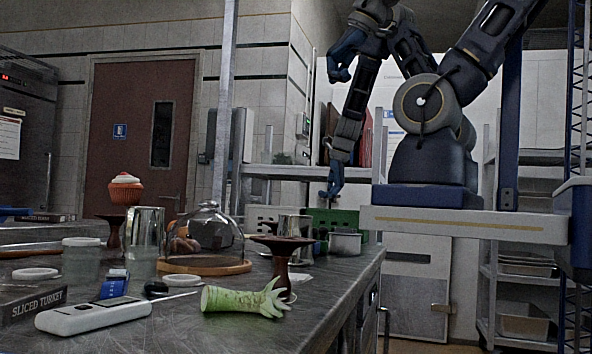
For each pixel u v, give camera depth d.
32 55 3.563
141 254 0.923
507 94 0.845
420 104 0.743
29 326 0.432
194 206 3.088
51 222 1.217
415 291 3.243
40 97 3.322
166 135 6.397
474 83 0.730
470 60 0.734
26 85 3.081
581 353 0.962
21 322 0.444
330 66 0.887
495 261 2.634
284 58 2.967
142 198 3.206
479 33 0.730
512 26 0.707
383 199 0.752
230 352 0.393
